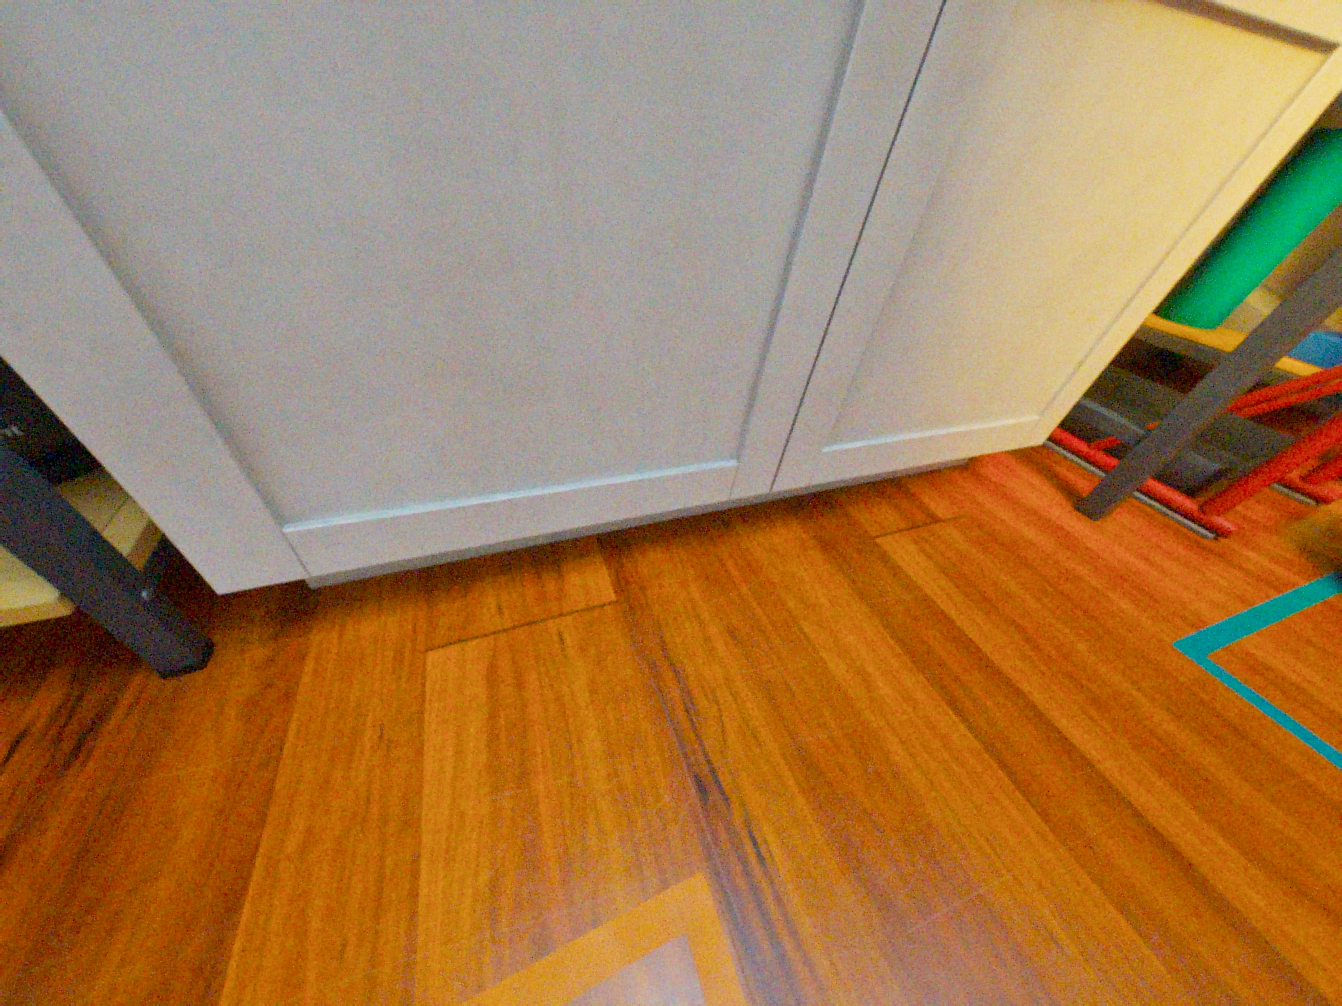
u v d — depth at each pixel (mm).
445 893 321
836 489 738
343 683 416
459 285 298
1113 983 337
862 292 417
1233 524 741
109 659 412
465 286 299
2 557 344
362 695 410
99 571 328
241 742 375
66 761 356
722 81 283
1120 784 441
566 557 556
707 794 384
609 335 357
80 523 320
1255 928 375
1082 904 367
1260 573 712
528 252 300
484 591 505
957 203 403
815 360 452
